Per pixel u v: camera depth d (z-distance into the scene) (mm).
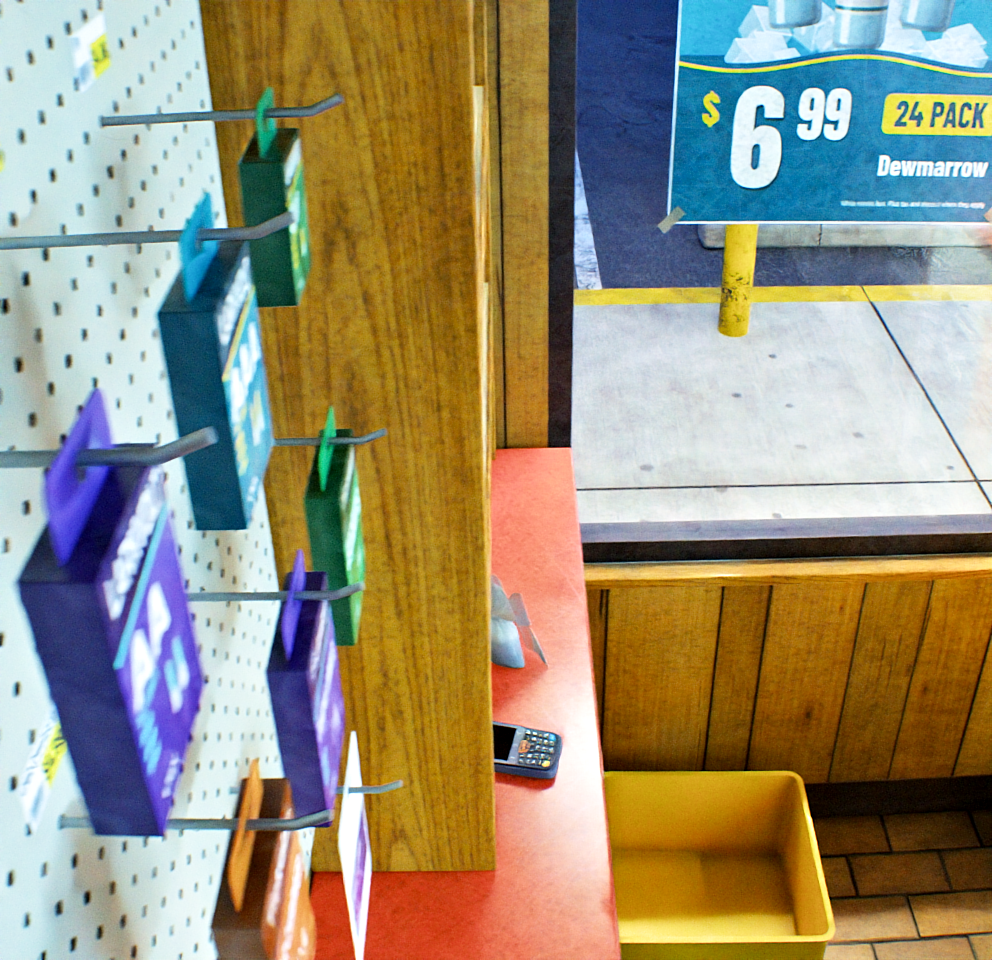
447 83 805
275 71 799
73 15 528
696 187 1787
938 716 2276
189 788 711
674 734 2292
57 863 494
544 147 1684
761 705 2254
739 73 1695
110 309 585
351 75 801
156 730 341
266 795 534
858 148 1753
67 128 523
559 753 1354
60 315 516
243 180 561
